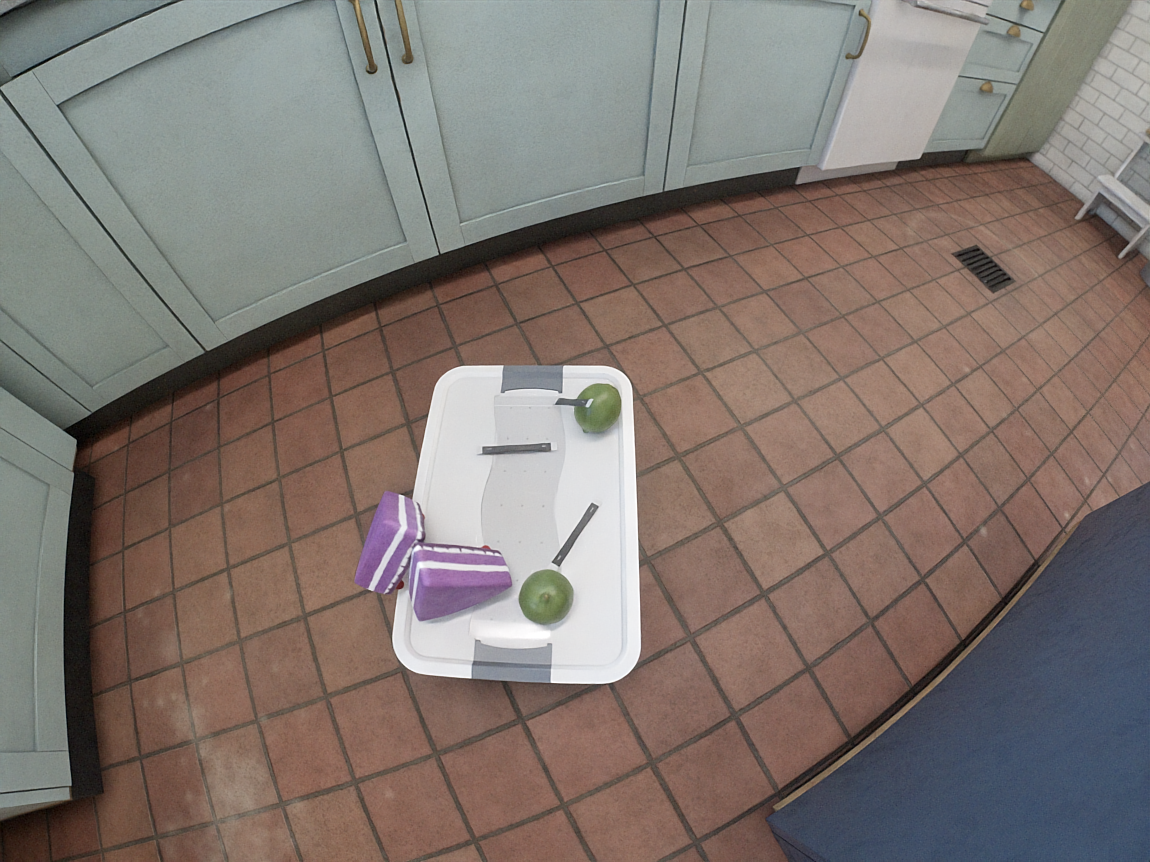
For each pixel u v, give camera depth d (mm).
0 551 483
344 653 707
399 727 652
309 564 784
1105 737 224
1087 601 428
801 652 722
